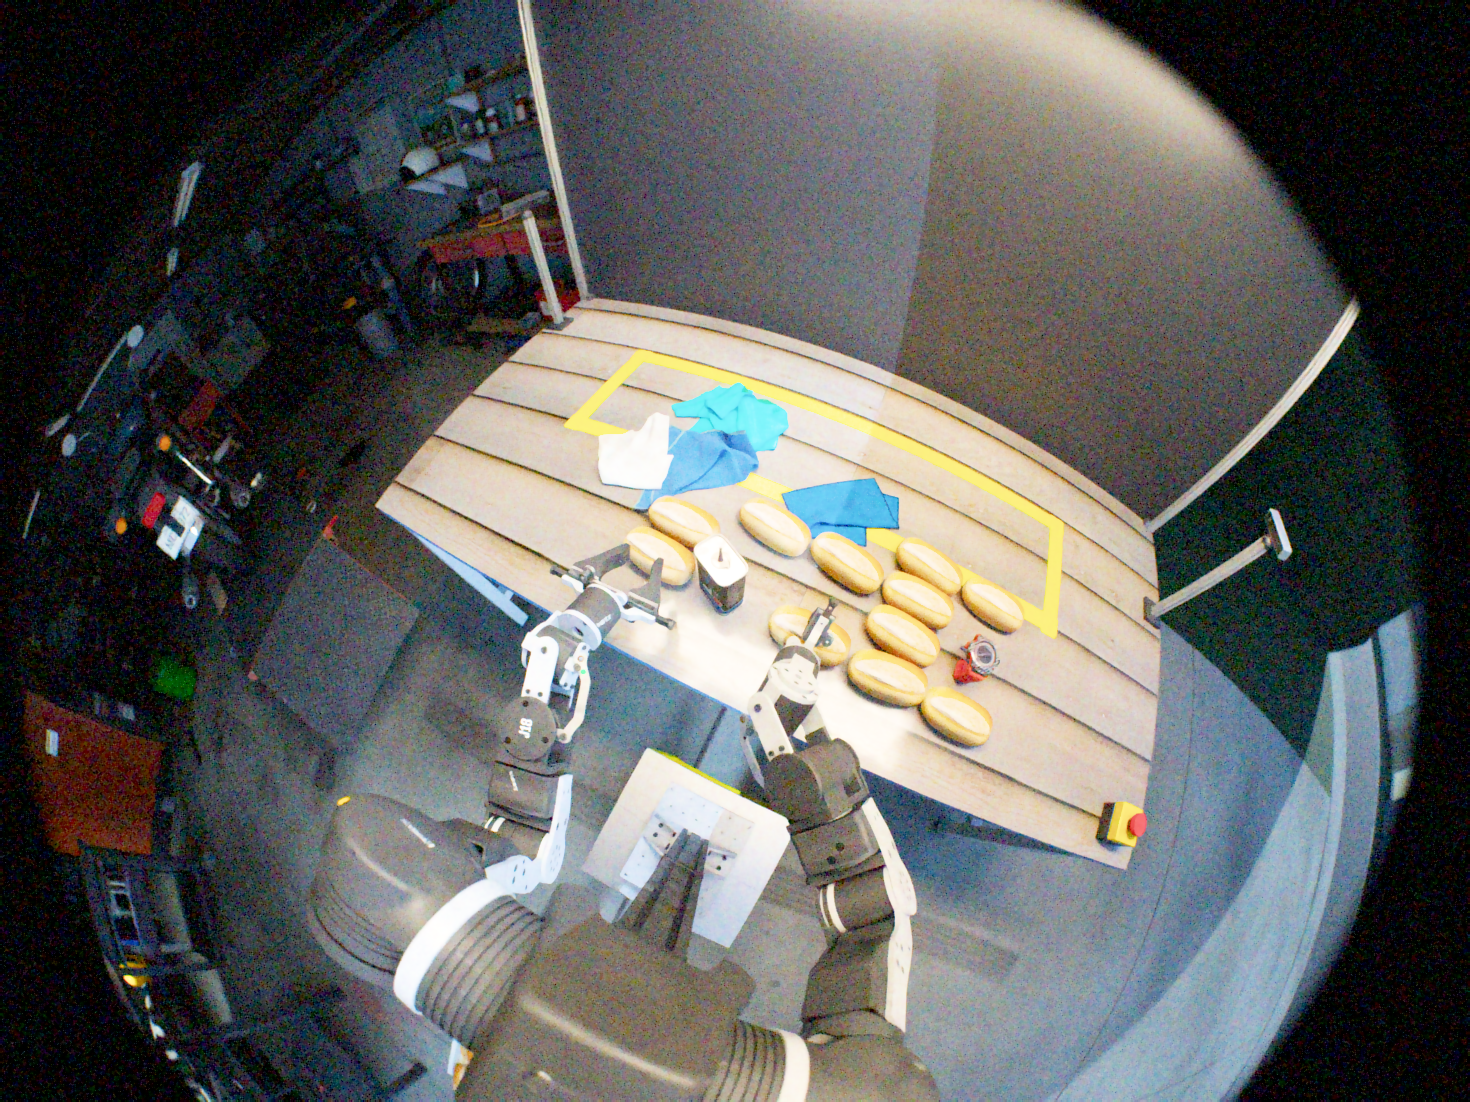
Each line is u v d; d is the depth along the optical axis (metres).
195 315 1.618
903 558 0.630
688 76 0.345
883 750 0.557
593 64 0.320
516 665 1.429
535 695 0.388
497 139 1.107
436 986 0.118
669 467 0.726
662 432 0.758
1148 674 0.574
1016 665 0.595
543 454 0.762
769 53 0.268
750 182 0.557
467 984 0.124
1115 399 0.550
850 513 0.681
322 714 1.031
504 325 1.963
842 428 0.774
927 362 0.772
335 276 1.744
